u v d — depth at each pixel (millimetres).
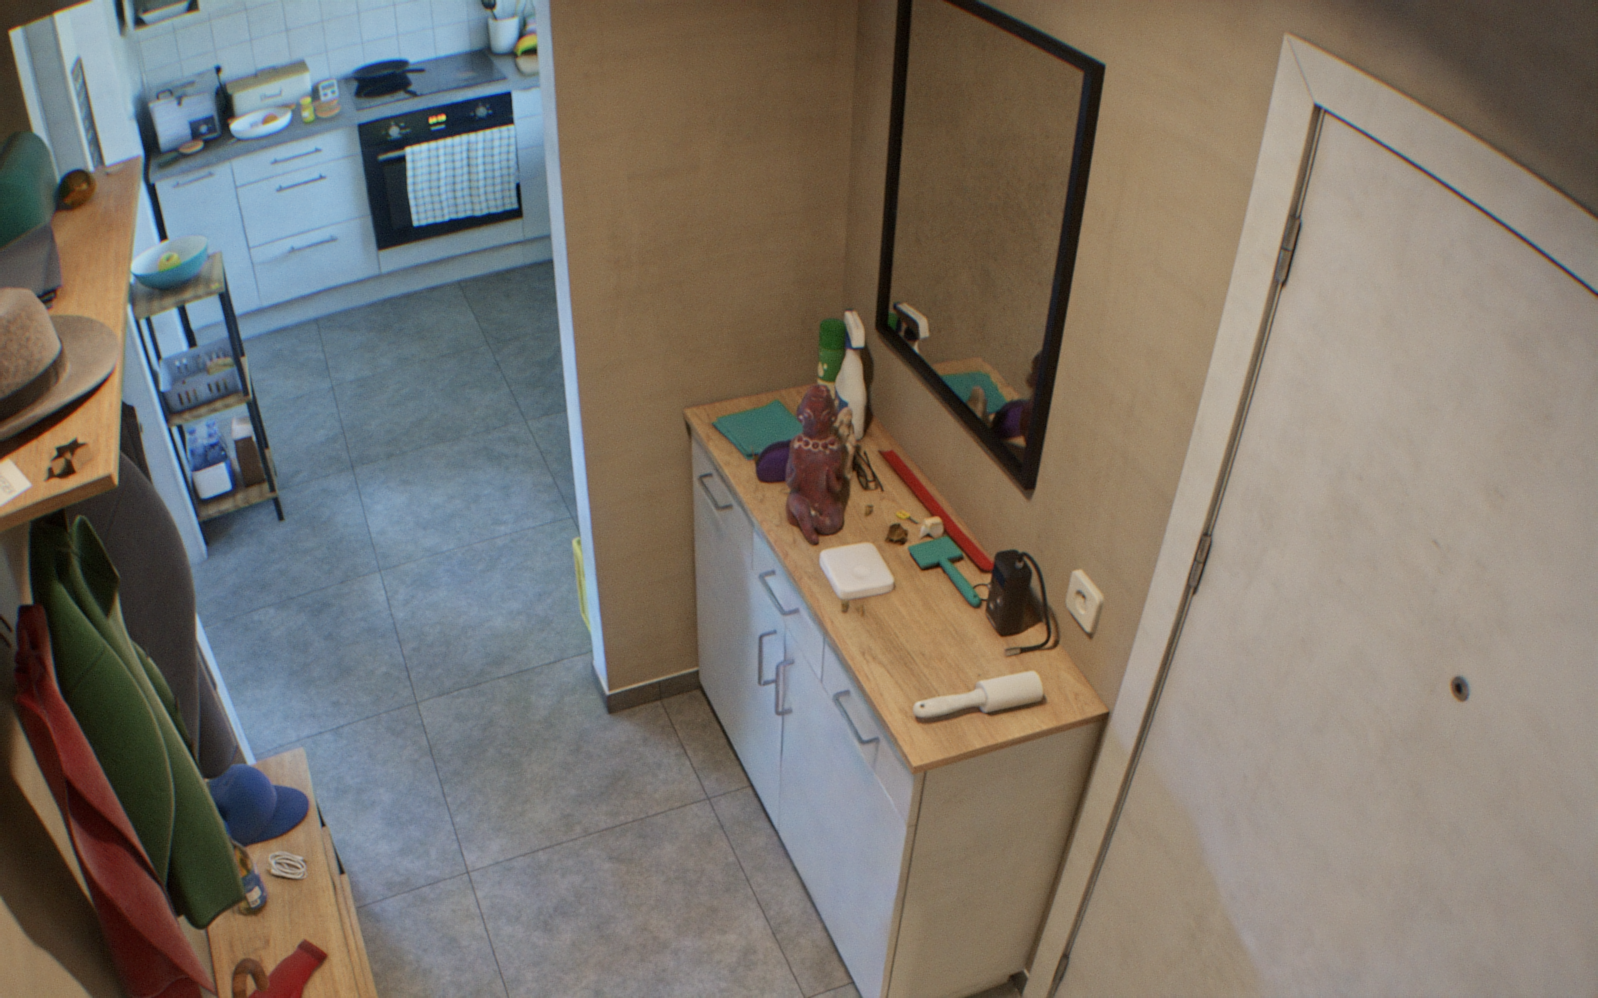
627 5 1805
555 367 4278
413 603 3547
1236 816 1849
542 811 3119
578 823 3099
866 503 2409
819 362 2518
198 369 3457
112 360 1091
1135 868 2198
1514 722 1238
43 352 1033
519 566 3636
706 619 3013
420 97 3915
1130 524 1858
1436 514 1244
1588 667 1104
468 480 3884
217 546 3727
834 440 2246
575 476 2789
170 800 1590
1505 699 1241
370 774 3182
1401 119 1008
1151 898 2175
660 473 2746
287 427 4105
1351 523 1388
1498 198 946
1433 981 1508
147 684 1519
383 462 3955
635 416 2594
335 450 4007
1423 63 951
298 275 4336
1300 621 1553
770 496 2416
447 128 4064
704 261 2334
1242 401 1485
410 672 3388
